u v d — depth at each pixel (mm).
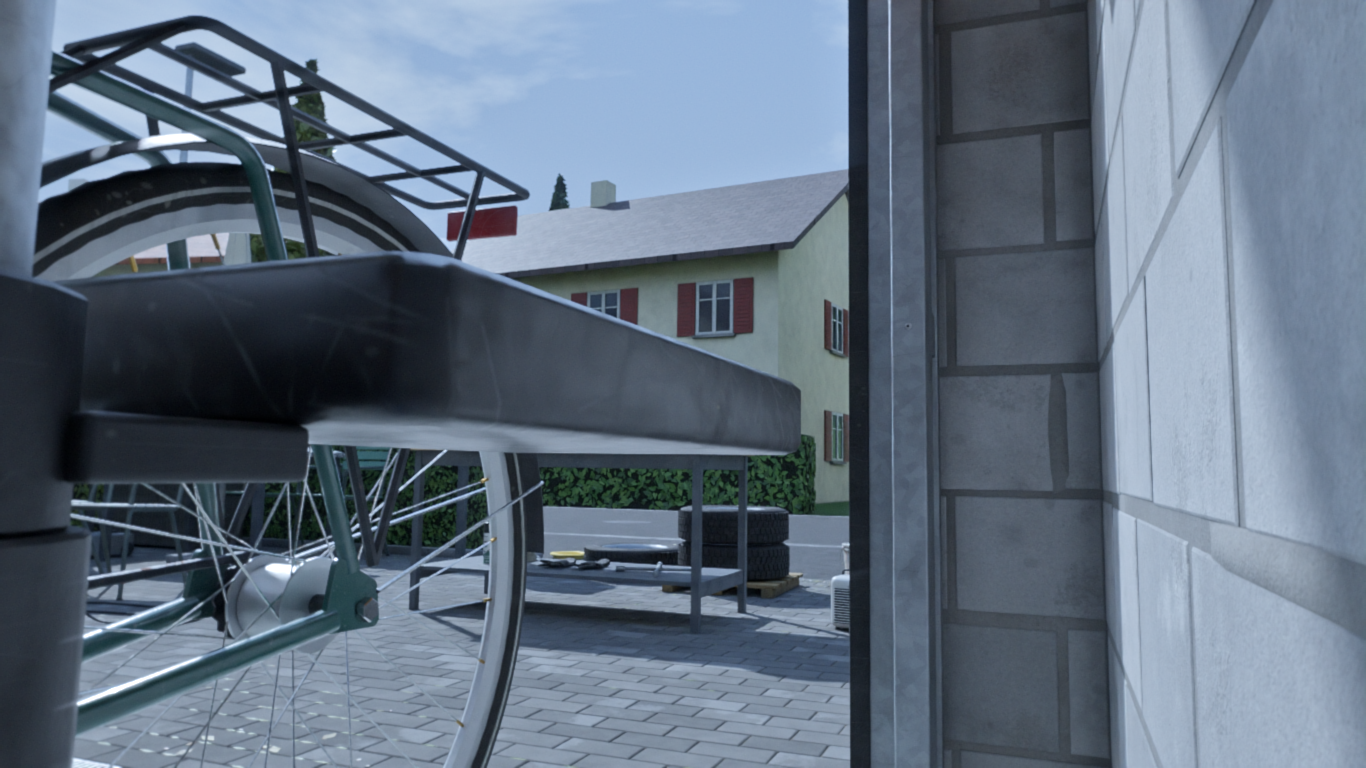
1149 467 534
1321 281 194
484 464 1012
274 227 670
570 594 4858
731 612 4328
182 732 2266
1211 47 310
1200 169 340
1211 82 312
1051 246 1075
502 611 1015
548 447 366
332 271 186
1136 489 618
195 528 7016
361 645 3402
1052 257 1072
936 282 1102
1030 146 1094
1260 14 247
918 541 993
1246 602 279
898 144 1046
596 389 243
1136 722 664
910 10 1056
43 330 143
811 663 3199
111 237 598
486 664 993
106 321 209
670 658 3249
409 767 2030
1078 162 1072
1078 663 1019
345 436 266
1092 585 1021
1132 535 658
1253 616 270
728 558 4932
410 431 220
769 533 4999
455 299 186
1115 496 837
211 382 195
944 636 1073
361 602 711
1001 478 1068
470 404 191
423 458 4332
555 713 2496
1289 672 230
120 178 608
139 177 617
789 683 2894
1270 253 236
